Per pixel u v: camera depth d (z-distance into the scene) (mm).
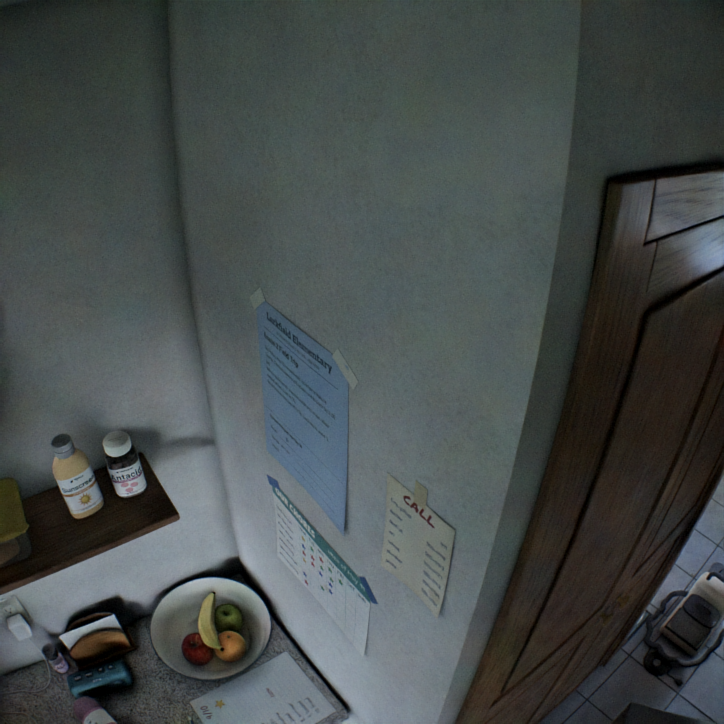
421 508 603
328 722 1100
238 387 954
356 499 726
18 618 1034
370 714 1043
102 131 769
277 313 730
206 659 1182
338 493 758
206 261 890
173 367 1059
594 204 363
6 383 850
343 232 551
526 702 1277
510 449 459
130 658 1197
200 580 1334
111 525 927
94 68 708
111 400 1003
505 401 446
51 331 869
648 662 2038
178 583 1334
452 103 381
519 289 396
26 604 1061
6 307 797
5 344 822
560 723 1857
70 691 1090
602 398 483
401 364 547
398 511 645
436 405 523
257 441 967
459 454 519
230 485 1226
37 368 879
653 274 483
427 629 692
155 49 751
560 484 514
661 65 343
